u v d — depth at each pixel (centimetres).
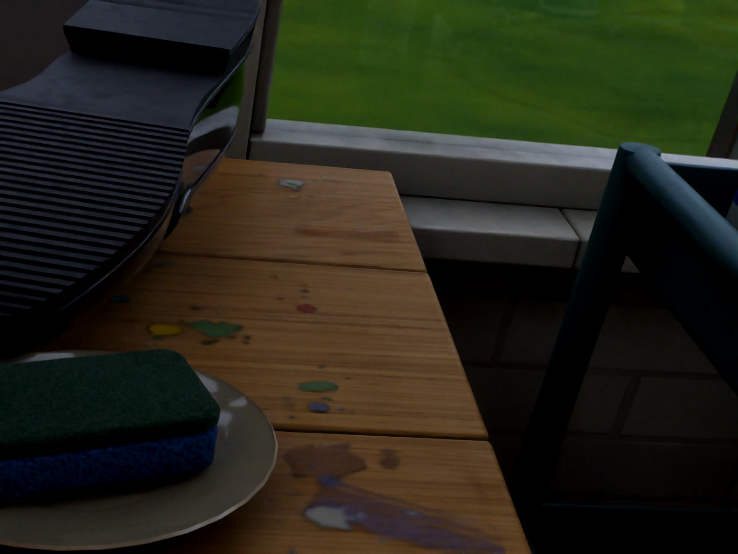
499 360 87.5
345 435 43.1
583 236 78.8
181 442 36.4
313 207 65.0
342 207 65.6
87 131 47.2
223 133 59.2
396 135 83.1
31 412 35.2
